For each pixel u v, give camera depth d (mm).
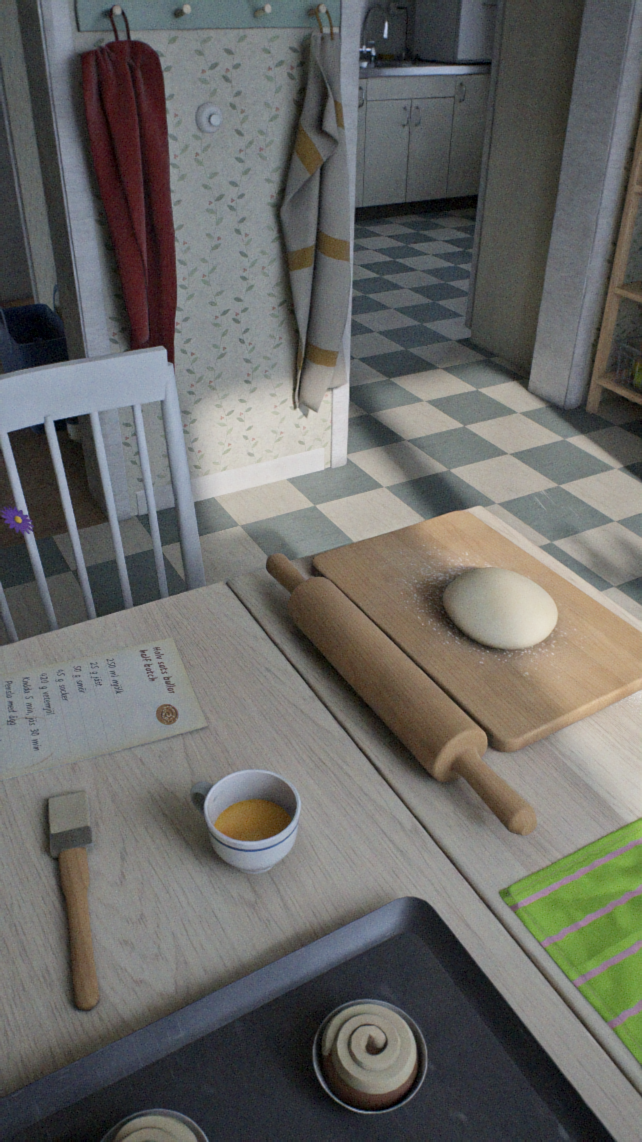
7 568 2366
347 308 2438
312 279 2396
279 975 617
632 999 614
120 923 662
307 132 2155
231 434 2623
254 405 2610
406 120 5478
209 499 2685
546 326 3228
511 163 3338
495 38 3250
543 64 3061
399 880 697
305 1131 538
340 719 848
